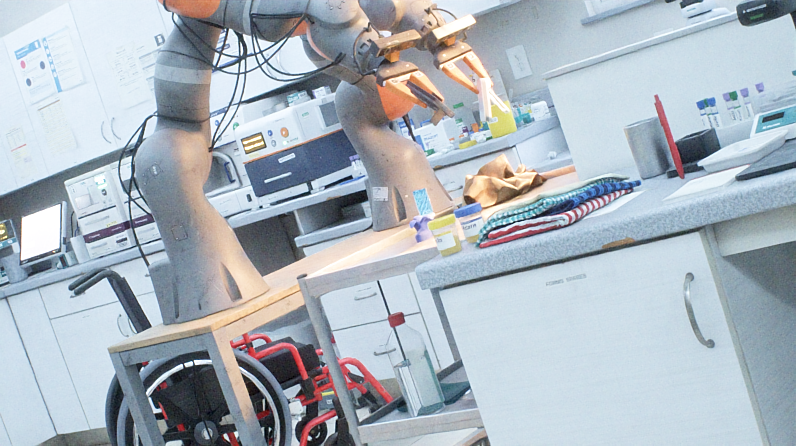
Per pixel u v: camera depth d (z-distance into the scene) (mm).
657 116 2437
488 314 2276
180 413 4818
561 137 5333
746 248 2022
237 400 3138
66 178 7497
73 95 6799
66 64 6766
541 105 5311
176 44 3287
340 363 5034
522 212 2224
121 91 6587
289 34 3120
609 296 2134
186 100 3307
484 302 2274
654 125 2403
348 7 3082
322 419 5015
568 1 5471
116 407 5296
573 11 5470
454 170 5251
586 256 2145
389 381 5862
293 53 5921
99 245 6560
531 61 5643
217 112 6129
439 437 4971
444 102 5942
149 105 6506
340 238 5664
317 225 5869
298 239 5780
